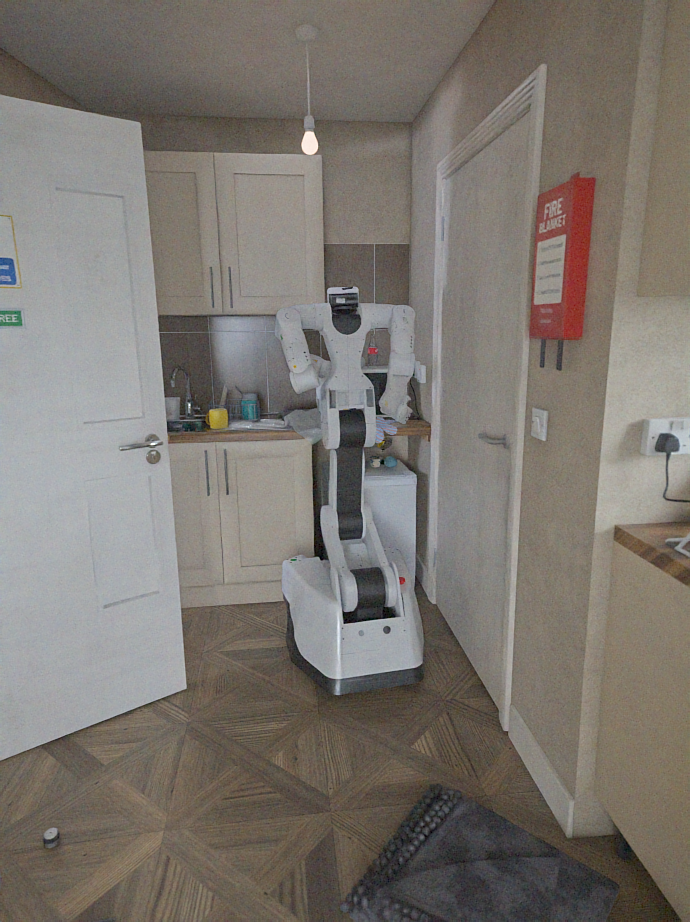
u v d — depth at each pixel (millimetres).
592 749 1631
